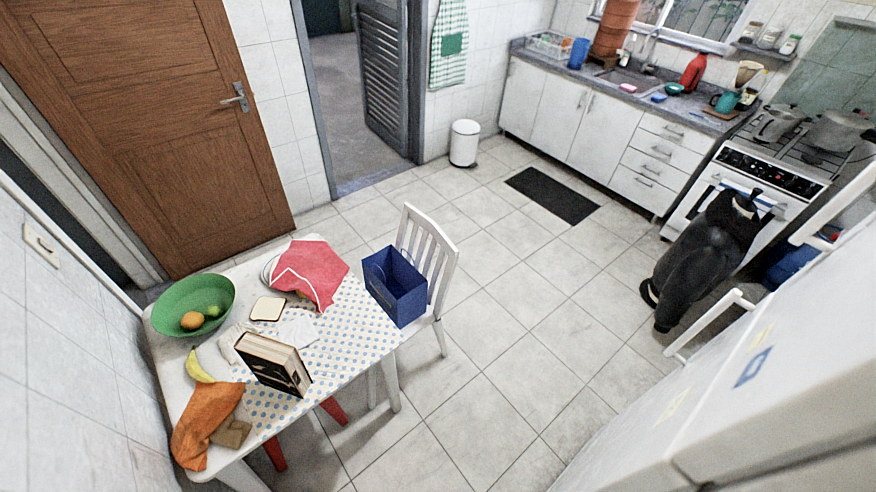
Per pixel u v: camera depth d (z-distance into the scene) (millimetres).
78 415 697
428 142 3149
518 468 1586
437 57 2613
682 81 2512
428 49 2575
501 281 2337
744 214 1719
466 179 3132
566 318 2157
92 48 1398
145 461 843
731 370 636
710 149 2284
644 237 2705
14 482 494
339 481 1521
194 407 1041
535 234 2672
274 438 1364
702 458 511
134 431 866
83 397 742
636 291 2330
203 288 1300
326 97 4167
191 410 1038
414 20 2441
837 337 400
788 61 2182
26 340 666
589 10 2950
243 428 1010
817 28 2037
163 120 1684
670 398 877
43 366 674
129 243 1940
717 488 525
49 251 897
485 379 1866
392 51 2780
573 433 1699
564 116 2971
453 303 2196
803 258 2152
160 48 1527
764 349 575
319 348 1196
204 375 1088
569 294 2287
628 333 2103
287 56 2003
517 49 3071
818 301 538
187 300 1274
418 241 2562
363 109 3994
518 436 1679
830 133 1927
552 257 2512
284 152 2333
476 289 2281
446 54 2638
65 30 1327
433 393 1802
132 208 1820
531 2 2949
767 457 433
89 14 1341
